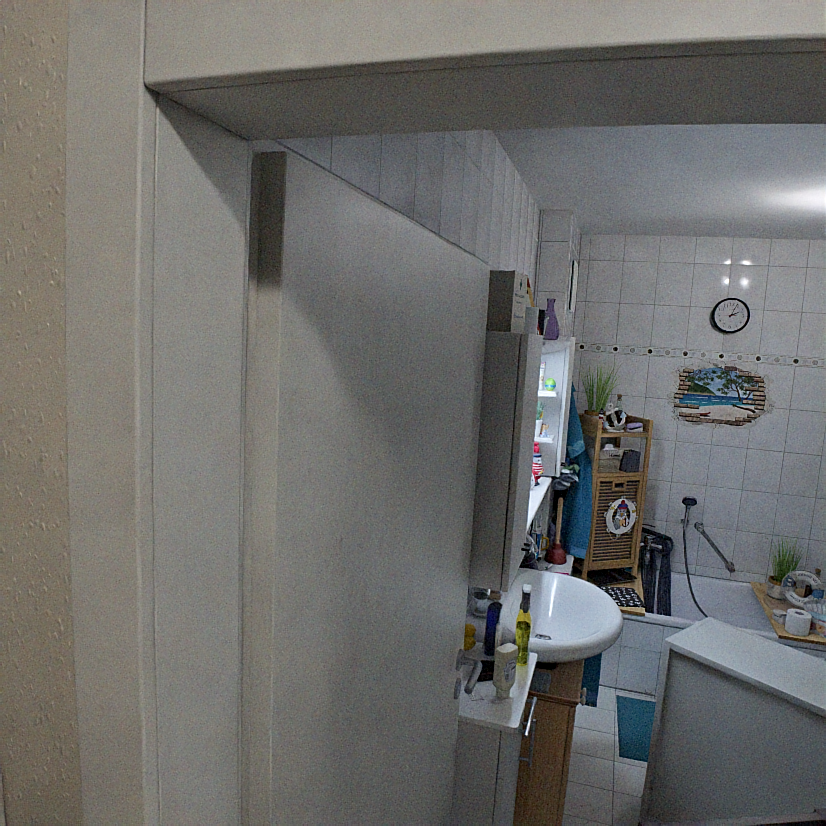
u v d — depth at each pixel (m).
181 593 0.478
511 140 2.068
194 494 0.484
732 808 2.136
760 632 3.102
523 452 1.617
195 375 0.472
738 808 2.119
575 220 3.351
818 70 0.310
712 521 3.797
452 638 1.457
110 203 0.405
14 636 0.501
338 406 0.728
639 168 2.302
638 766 2.719
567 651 2.047
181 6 0.374
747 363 3.644
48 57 0.429
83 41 0.399
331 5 0.346
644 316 3.791
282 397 0.603
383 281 0.827
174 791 0.488
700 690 2.224
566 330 3.408
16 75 0.439
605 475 3.549
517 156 2.253
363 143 1.047
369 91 0.385
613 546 3.666
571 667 2.282
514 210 2.477
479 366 1.459
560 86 0.359
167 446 0.449
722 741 2.162
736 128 1.794
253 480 0.613
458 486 1.365
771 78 0.325
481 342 1.455
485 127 0.442
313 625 0.717
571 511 3.546
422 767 1.295
